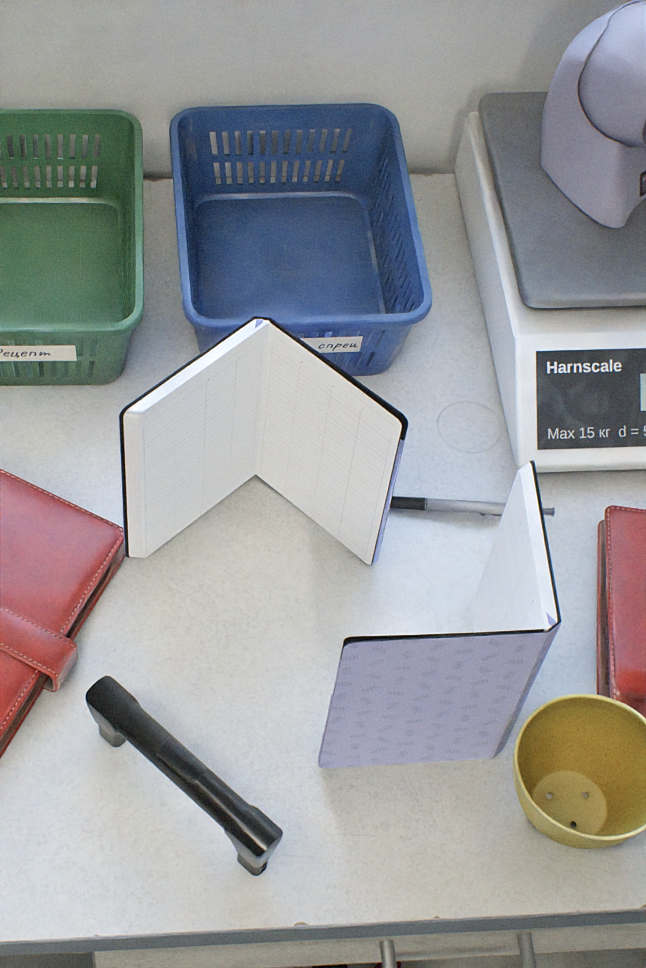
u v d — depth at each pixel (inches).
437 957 41.85
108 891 37.72
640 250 44.88
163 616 42.13
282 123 48.97
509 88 51.06
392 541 43.78
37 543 41.76
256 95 50.62
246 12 47.72
